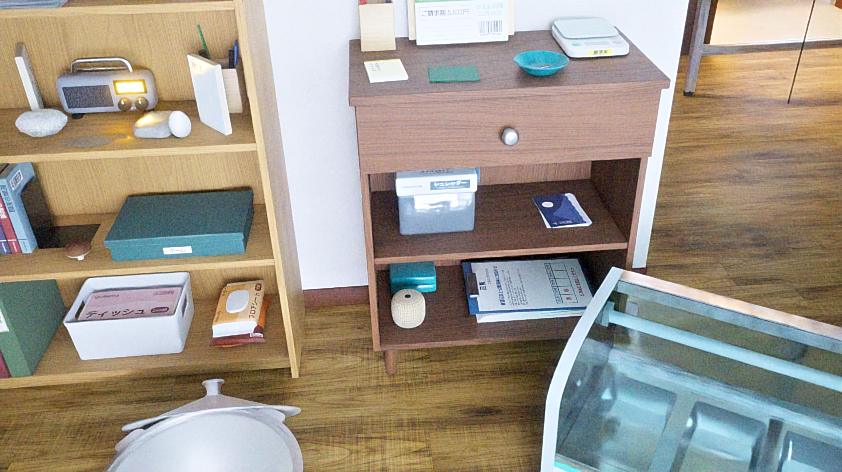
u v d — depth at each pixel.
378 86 1.461
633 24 1.756
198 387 1.843
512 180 1.934
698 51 3.248
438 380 1.841
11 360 1.769
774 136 2.975
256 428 1.540
